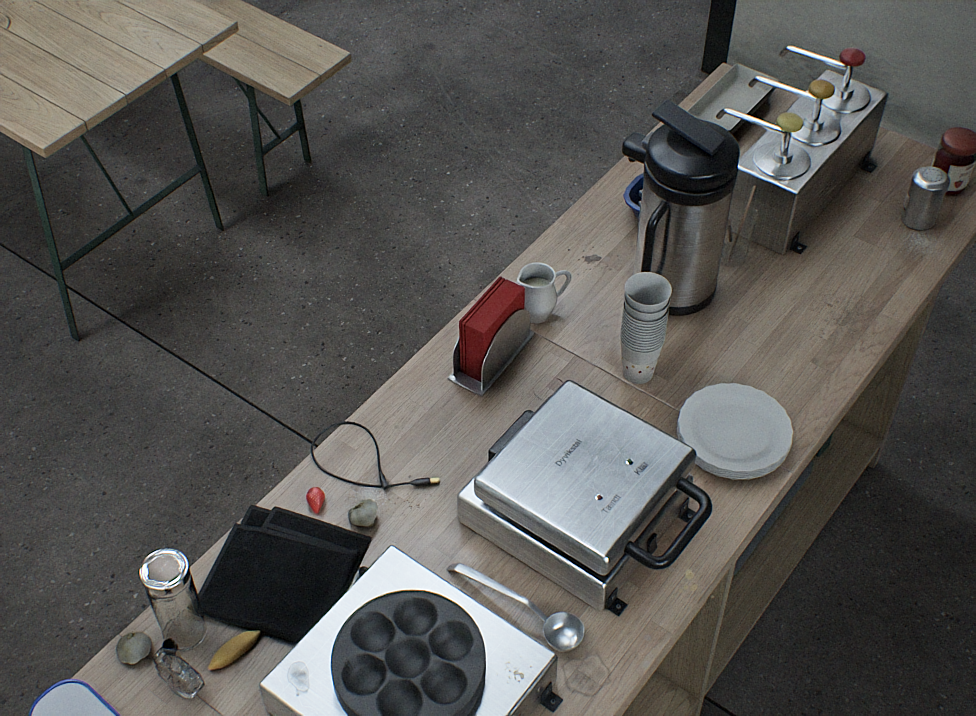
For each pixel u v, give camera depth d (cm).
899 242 242.8
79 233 380.2
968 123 380.4
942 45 370.6
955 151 243.4
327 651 179.6
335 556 197.4
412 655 178.0
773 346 226.1
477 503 196.1
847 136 239.6
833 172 241.8
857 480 319.8
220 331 354.2
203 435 330.7
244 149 404.7
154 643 189.2
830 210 248.7
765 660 288.1
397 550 190.3
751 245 242.7
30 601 299.6
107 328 355.3
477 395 219.3
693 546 199.2
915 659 288.2
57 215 385.3
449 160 400.6
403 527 201.9
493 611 192.1
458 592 185.5
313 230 380.4
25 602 299.4
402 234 379.0
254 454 326.5
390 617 179.5
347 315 357.8
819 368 222.7
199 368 345.5
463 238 377.7
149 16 318.7
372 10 453.3
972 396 337.1
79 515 315.0
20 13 319.5
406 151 403.6
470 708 173.0
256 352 349.1
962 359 345.4
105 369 345.6
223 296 363.0
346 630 178.3
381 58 435.2
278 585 194.1
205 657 187.6
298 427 332.1
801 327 229.0
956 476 320.5
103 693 184.2
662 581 195.2
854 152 247.2
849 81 244.2
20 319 357.7
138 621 191.6
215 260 372.4
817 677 285.4
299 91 348.8
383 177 395.6
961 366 343.8
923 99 384.6
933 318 355.1
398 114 415.6
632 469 192.1
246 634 188.2
